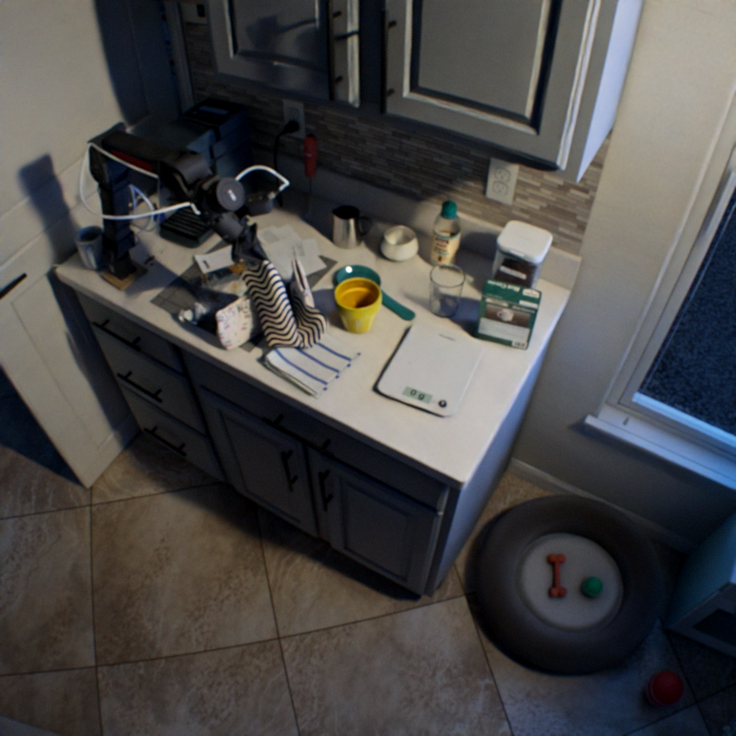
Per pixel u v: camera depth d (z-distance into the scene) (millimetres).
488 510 2082
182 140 1393
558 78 833
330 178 1651
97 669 1676
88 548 1952
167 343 1458
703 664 1681
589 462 1917
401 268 1526
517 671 1710
